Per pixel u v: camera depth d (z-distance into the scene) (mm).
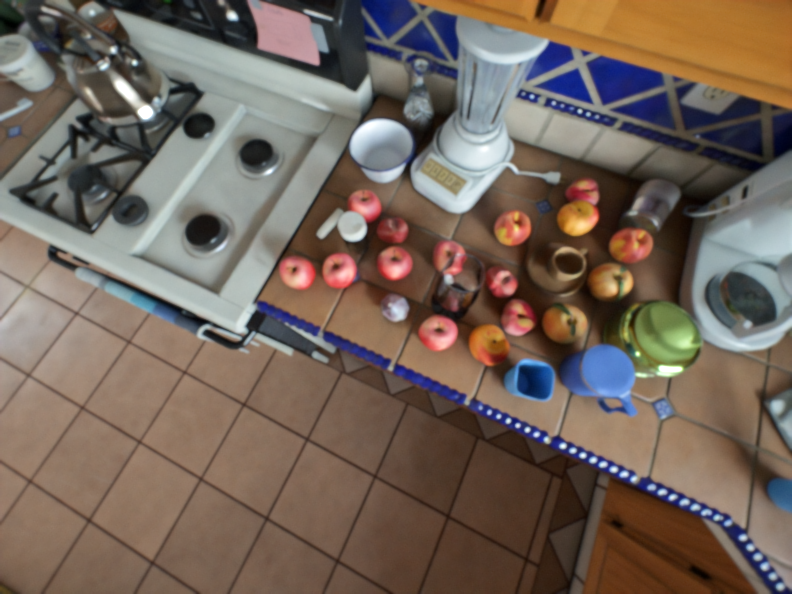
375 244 766
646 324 620
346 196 807
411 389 1551
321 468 1460
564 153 819
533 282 715
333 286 704
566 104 709
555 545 1354
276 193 846
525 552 1349
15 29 1004
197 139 876
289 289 739
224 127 887
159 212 813
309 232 780
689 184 754
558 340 653
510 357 682
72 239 796
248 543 1383
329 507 1414
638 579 999
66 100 922
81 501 1445
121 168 881
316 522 1399
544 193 796
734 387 654
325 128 879
